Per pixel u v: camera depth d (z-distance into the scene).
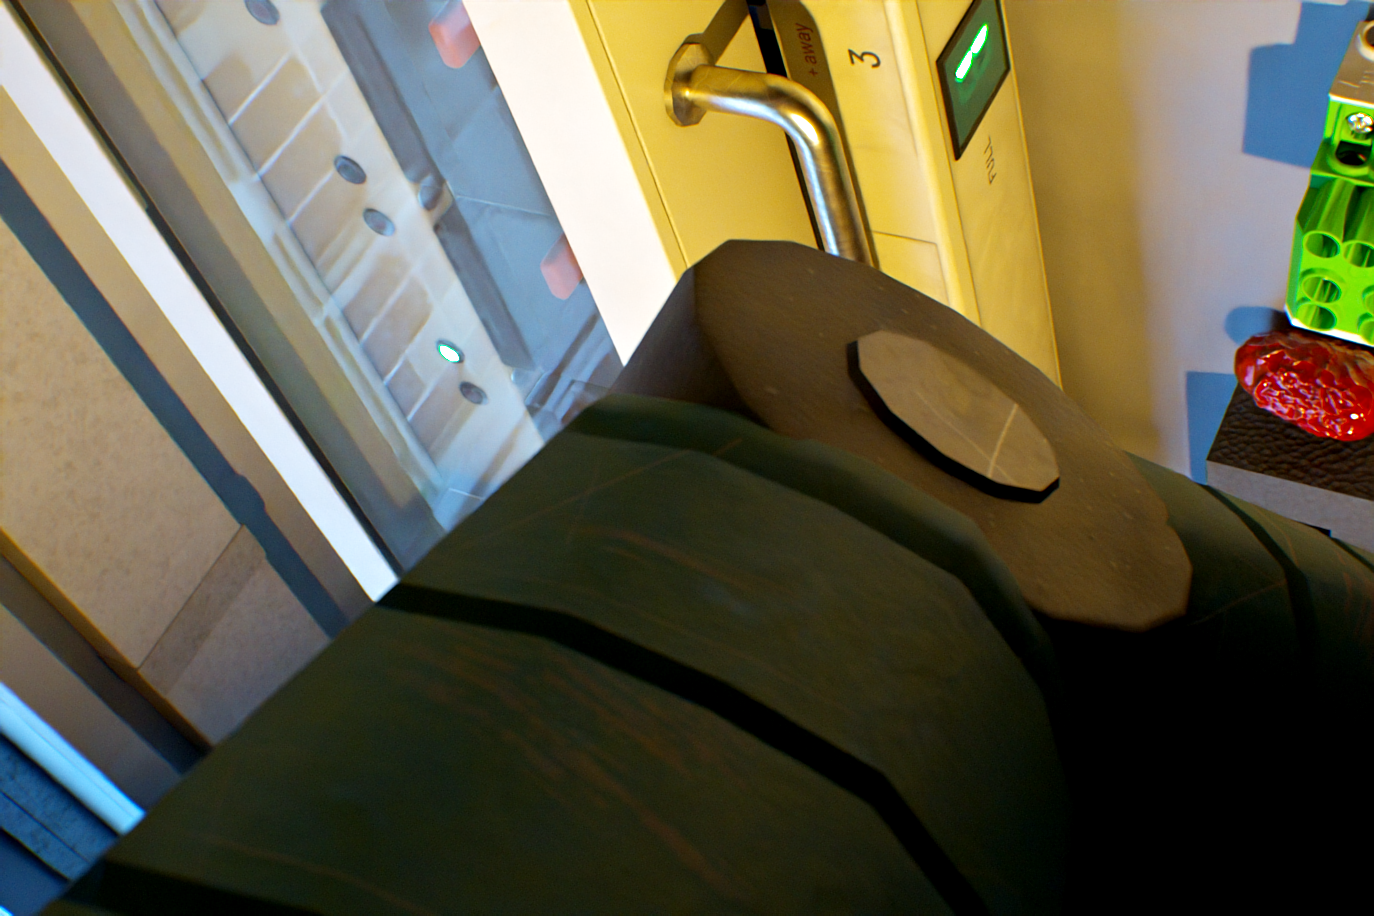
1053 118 0.467
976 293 0.457
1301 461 0.490
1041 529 0.075
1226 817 0.081
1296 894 0.085
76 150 0.490
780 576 0.059
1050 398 0.089
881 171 0.421
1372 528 0.485
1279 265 0.469
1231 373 0.516
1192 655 0.080
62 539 0.670
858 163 0.423
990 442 0.079
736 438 0.068
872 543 0.063
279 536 0.820
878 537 0.064
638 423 0.069
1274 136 0.433
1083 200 0.487
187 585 0.737
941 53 0.400
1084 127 0.464
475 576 0.055
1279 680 0.083
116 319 0.699
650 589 0.055
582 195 0.384
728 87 0.367
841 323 0.082
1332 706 0.085
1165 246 0.486
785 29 0.396
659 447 0.066
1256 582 0.085
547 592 0.054
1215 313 0.498
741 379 0.071
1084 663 0.072
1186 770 0.080
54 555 0.668
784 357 0.075
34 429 0.645
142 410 0.691
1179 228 0.477
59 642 0.713
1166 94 0.440
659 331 0.078
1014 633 0.067
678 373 0.074
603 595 0.054
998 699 0.061
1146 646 0.074
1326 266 0.382
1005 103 0.443
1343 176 0.378
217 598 0.754
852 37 0.388
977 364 0.087
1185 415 0.543
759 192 0.419
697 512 0.061
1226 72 0.424
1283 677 0.083
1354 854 0.085
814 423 0.071
